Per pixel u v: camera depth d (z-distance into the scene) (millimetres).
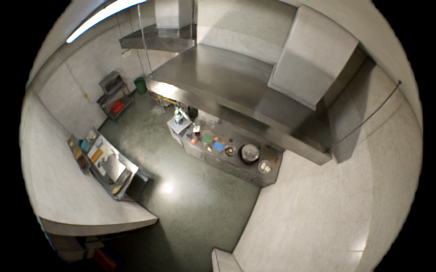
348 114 847
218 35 1220
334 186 752
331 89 1081
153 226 2049
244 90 952
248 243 1641
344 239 364
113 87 2659
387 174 270
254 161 2258
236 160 2238
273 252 966
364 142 566
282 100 955
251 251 1379
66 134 1521
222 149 2222
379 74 392
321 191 891
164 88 960
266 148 2418
